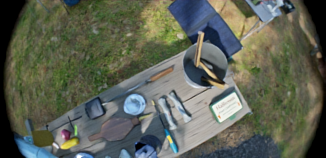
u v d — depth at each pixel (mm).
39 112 1568
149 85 850
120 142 782
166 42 1742
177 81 853
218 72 782
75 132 786
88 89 1634
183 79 855
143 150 602
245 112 808
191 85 838
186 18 1711
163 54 1712
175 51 1719
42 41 1816
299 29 1842
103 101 832
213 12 1497
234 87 841
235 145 1480
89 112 785
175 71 865
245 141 1485
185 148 773
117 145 778
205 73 846
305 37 1809
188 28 1721
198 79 840
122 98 836
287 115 1523
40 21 1927
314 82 1611
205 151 1478
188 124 802
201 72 848
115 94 841
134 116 814
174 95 812
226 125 796
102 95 840
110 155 764
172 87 846
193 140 783
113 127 746
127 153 740
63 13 1915
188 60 841
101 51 1731
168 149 774
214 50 739
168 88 845
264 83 1628
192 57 842
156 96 837
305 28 1861
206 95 834
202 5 1554
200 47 713
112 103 830
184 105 825
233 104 765
